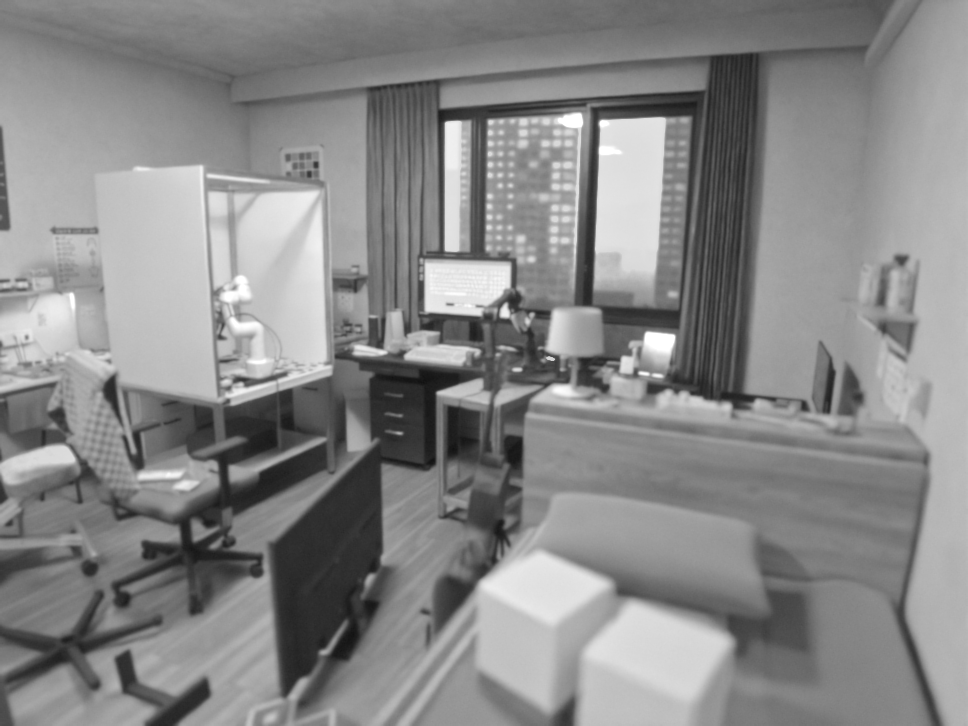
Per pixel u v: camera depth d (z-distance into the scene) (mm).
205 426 4741
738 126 3439
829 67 3251
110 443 2049
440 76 3983
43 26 3354
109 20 3353
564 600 1262
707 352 3702
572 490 2087
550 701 1220
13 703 1856
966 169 1572
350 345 4070
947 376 1596
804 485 1779
